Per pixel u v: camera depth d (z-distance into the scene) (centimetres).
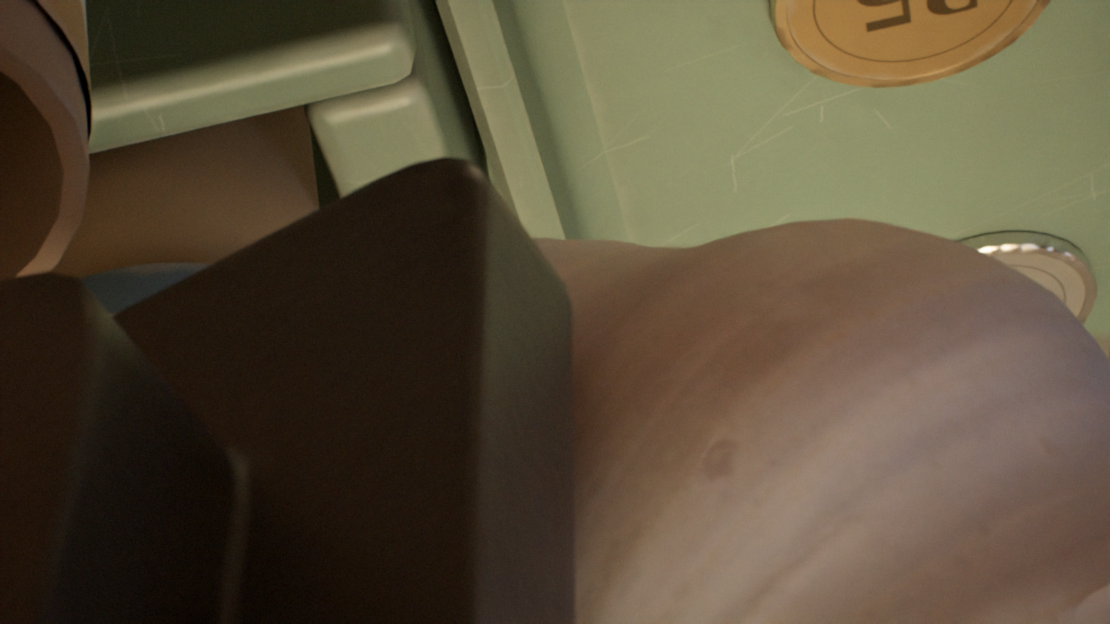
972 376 9.7
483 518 7.8
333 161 21.4
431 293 8.8
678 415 9.3
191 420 8.5
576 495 9.3
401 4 20.7
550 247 11.1
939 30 25.4
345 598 7.8
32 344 8.3
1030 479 9.5
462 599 7.5
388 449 8.3
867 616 9.0
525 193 23.9
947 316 9.9
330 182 24.4
